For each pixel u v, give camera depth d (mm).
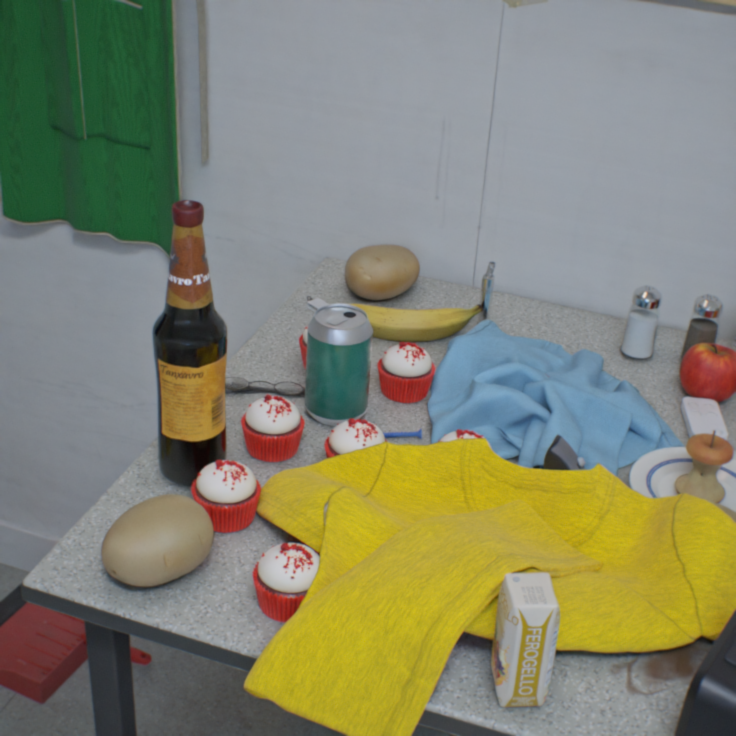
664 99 1341
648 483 1139
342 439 1112
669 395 1309
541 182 1441
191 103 1555
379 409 1251
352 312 1199
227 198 1605
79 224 1667
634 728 878
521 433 1211
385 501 1094
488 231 1496
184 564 971
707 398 1285
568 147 1408
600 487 1062
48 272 1773
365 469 1104
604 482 1067
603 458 1168
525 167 1439
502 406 1196
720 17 1277
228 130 1556
